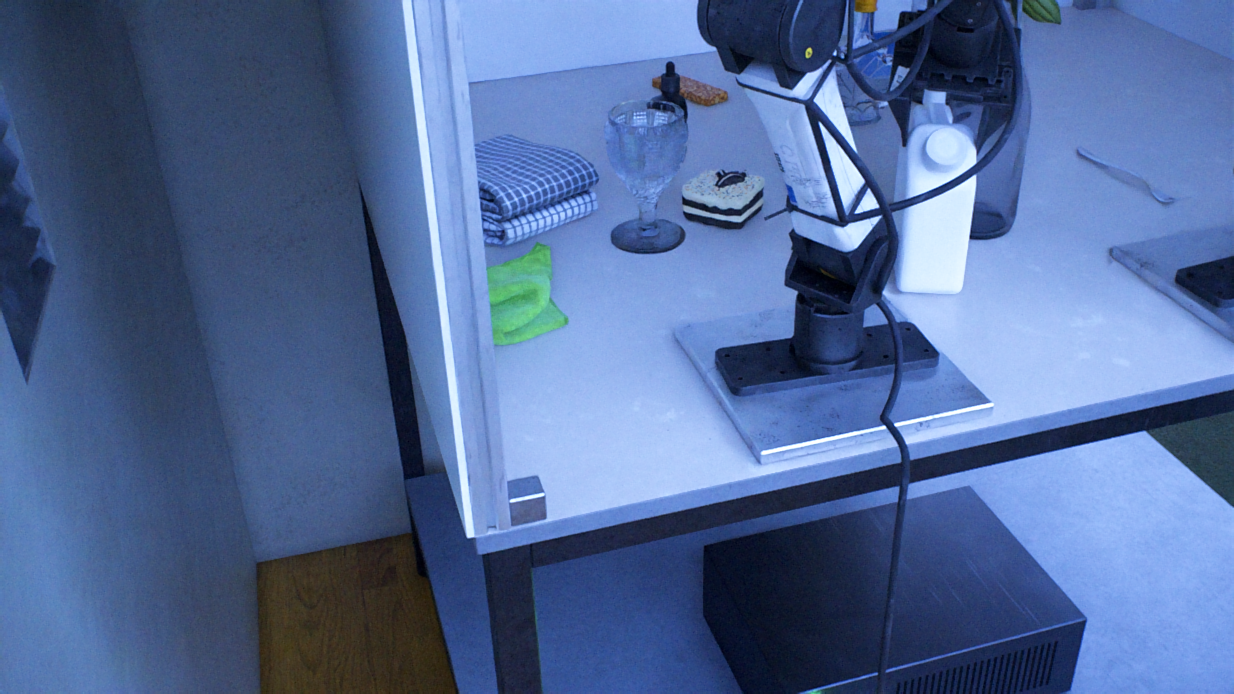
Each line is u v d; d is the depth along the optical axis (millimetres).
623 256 1370
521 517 977
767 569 1718
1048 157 1569
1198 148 1581
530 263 1331
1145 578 1878
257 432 2166
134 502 1238
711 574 1750
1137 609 1822
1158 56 1881
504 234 1380
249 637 2006
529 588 1029
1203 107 1700
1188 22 1932
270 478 2221
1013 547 1743
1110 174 1520
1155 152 1574
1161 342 1188
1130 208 1438
